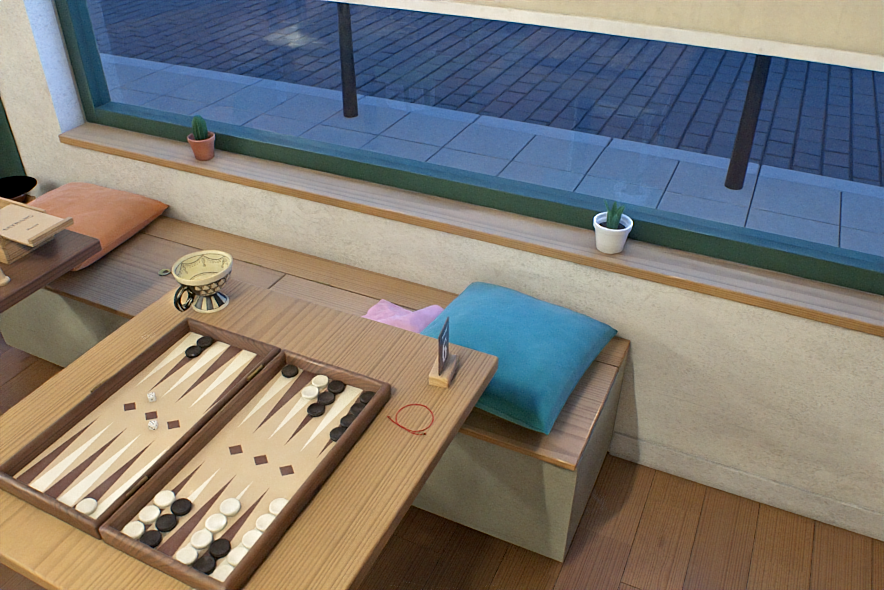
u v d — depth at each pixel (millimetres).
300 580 961
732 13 1371
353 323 1425
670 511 1976
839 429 1784
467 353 1350
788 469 1912
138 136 2456
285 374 1280
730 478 1997
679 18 1417
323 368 1276
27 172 2699
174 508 1041
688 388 1917
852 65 1317
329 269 2196
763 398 1833
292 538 1016
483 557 1860
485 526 1844
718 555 1859
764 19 1352
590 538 1906
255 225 2308
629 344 1916
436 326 1769
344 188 2126
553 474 1637
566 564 1842
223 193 2296
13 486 1051
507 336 1712
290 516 1025
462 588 1787
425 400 1247
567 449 1599
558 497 1669
